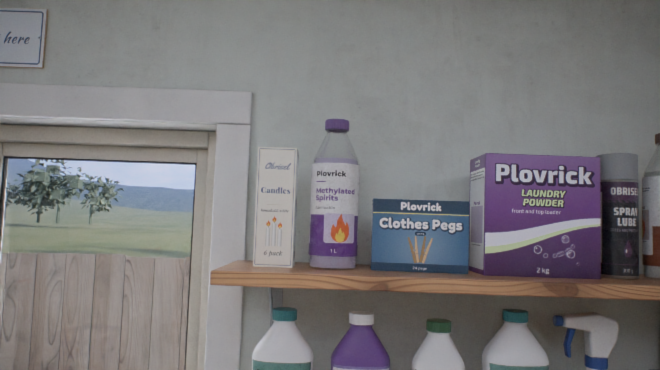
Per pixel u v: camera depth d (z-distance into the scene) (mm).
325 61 1018
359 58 1019
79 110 993
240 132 991
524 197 841
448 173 1002
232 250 974
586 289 761
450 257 851
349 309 983
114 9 1024
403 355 977
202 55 1018
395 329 980
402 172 1002
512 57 1020
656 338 981
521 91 1015
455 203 857
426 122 1010
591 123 1011
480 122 1010
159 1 1026
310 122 1009
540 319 982
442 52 1020
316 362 975
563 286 761
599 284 763
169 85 1013
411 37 1022
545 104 1013
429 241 855
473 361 976
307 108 1011
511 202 840
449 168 1003
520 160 845
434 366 840
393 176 1002
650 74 1018
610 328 861
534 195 841
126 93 995
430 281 761
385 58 1019
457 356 851
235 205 980
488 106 1012
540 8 1027
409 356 977
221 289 969
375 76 1016
